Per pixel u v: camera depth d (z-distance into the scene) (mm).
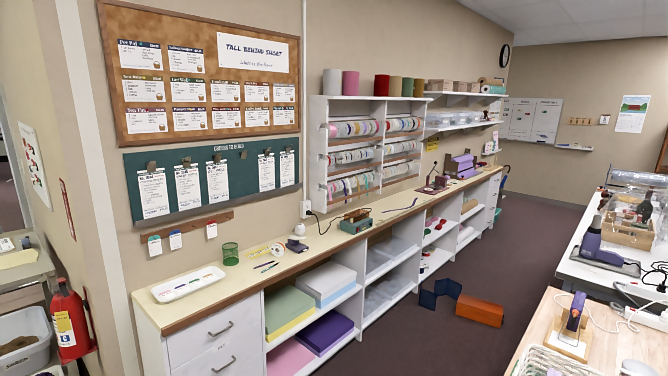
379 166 2477
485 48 3910
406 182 3121
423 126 2836
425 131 3000
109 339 1416
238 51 1571
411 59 2752
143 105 1319
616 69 4863
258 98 1709
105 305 1377
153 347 1346
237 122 1646
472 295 3029
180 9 1362
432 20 2876
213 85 1516
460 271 3444
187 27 1383
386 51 2471
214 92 1526
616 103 4932
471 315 2688
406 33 2620
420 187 3239
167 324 1246
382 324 2612
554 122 5488
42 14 1063
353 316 2418
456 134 3784
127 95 1271
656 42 4539
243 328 1550
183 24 1369
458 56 3408
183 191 1514
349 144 2351
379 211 2532
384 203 2725
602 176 5204
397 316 2712
